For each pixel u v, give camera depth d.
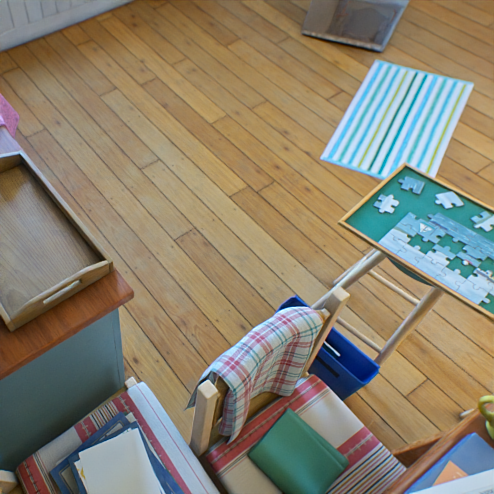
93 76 2.629
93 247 0.886
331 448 1.074
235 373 0.856
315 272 1.914
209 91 2.555
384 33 2.608
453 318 1.801
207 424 0.935
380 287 1.875
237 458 1.063
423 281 1.188
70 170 2.238
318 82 2.579
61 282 0.809
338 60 2.677
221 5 2.996
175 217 2.078
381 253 1.305
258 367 0.881
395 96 2.495
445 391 1.650
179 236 2.019
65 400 1.139
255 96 2.527
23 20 2.699
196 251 1.975
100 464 1.001
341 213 2.083
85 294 0.853
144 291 1.867
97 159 2.279
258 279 1.897
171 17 2.933
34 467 1.056
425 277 1.162
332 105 2.476
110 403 1.140
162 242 2.002
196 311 1.816
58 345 0.876
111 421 1.090
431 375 1.680
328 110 2.456
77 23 2.900
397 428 1.581
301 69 2.642
